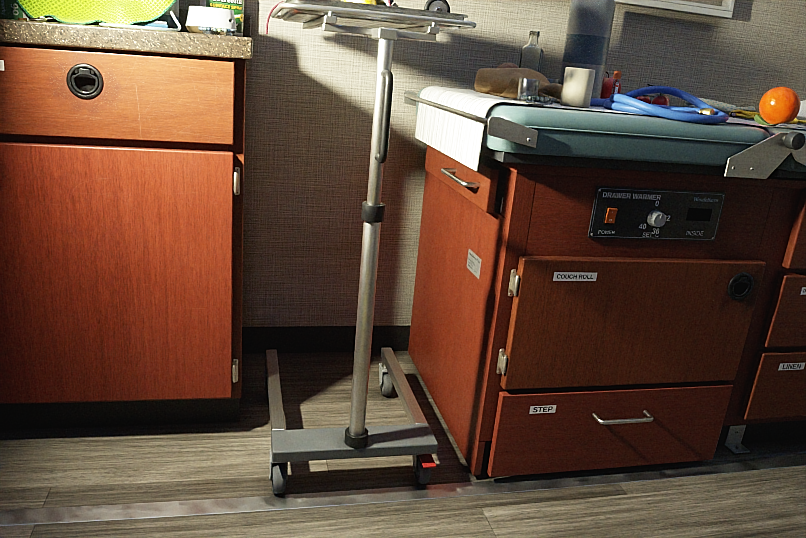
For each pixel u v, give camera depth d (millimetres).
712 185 1322
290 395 1712
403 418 1652
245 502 1291
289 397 1702
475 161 1248
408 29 1261
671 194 1302
